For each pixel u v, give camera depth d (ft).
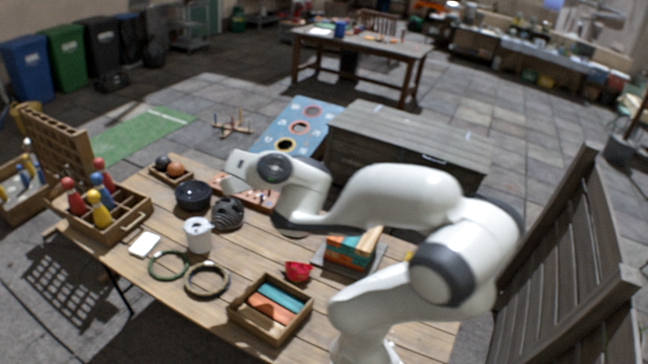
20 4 10.495
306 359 3.132
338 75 15.051
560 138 13.649
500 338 5.336
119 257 3.857
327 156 8.767
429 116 13.636
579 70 18.044
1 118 10.343
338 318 2.283
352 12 33.569
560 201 5.054
